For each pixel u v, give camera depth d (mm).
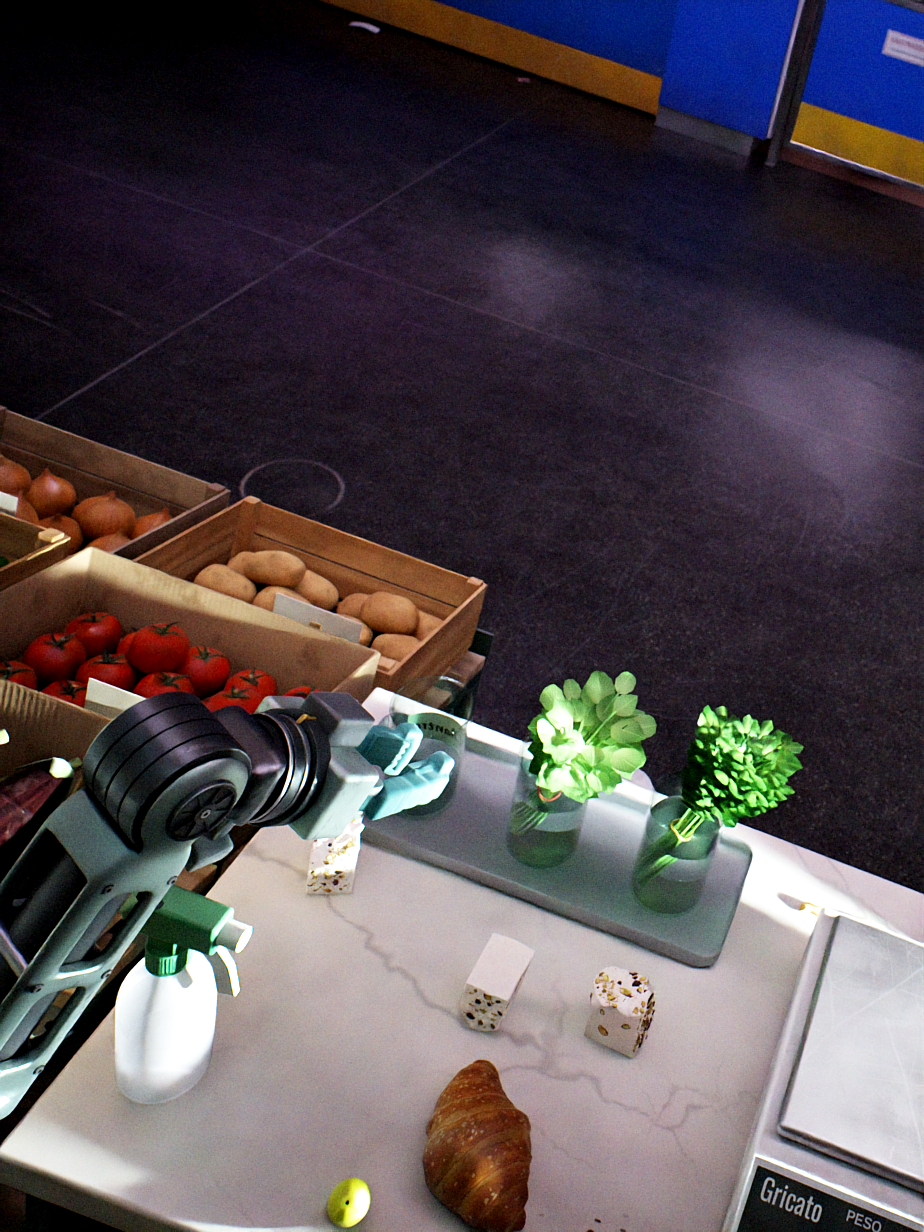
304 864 1325
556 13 5601
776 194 5345
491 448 3461
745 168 5491
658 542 3309
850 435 3956
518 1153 1110
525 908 1344
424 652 1832
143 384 3326
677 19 5405
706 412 3863
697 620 3105
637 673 2914
